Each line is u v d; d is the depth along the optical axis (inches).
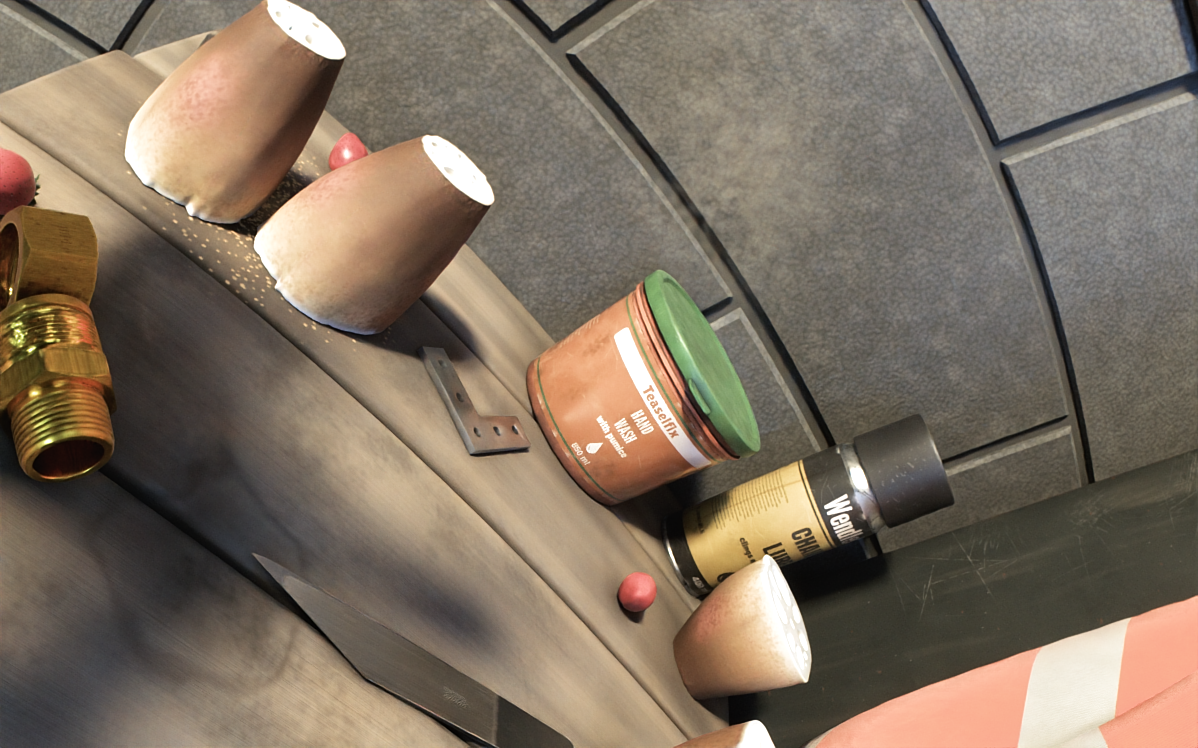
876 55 8.15
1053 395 12.69
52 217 6.13
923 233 11.21
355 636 9.55
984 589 15.54
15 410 6.28
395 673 9.90
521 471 13.96
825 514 15.25
